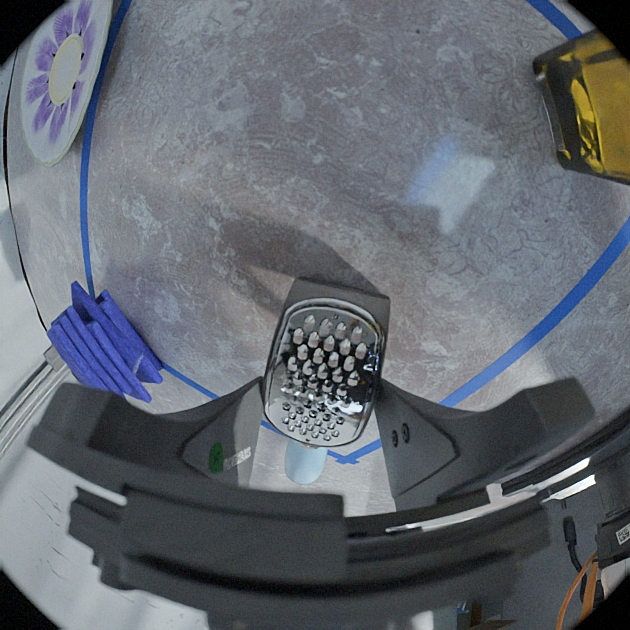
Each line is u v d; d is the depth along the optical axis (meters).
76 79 0.064
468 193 0.088
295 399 0.126
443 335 0.132
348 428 0.130
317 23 0.057
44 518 0.188
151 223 0.132
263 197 0.111
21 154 0.107
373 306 0.116
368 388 0.117
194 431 0.062
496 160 0.075
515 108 0.059
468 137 0.074
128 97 0.083
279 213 0.114
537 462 0.197
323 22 0.056
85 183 0.121
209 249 0.135
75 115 0.074
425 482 0.069
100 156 0.108
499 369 0.136
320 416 0.129
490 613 0.594
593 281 0.085
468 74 0.057
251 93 0.081
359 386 0.117
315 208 0.109
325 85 0.075
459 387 0.153
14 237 0.186
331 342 0.115
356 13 0.051
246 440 0.105
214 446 0.071
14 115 0.076
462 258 0.105
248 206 0.115
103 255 0.159
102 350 0.174
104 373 0.168
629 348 0.093
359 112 0.080
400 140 0.083
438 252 0.107
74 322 0.147
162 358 0.220
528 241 0.090
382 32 0.055
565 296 0.096
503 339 0.123
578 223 0.074
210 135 0.096
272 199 0.111
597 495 0.649
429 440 0.068
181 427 0.056
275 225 0.118
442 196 0.092
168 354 0.212
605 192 0.059
